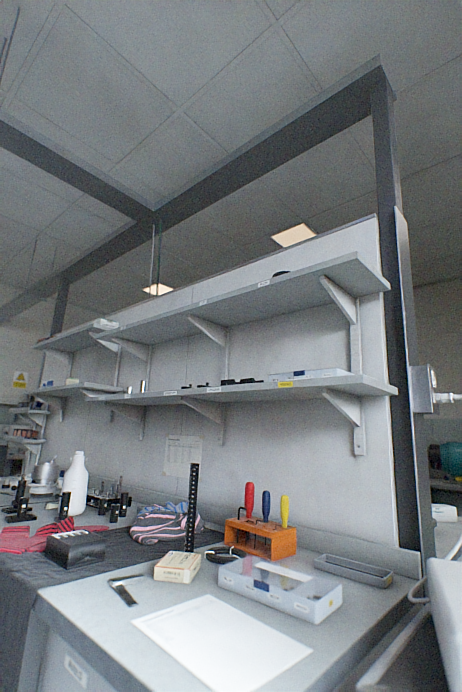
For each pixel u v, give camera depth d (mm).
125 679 406
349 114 1220
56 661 564
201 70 1608
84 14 1412
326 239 1078
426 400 814
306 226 2719
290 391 850
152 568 713
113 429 1658
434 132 1871
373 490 833
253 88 1680
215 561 758
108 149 2084
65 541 711
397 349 885
